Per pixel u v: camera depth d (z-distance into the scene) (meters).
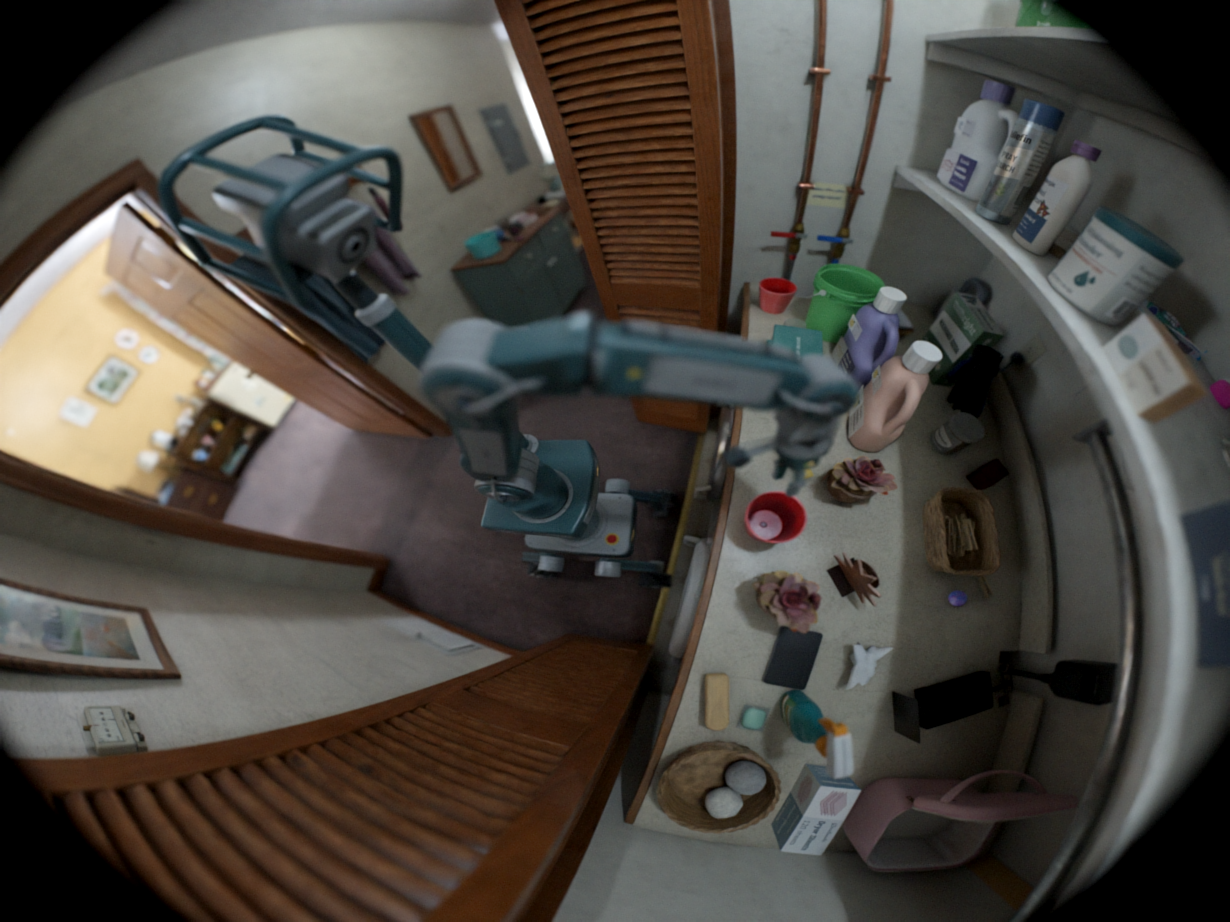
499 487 0.582
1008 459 0.527
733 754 0.368
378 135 0.906
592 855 0.269
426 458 2.010
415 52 0.720
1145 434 0.114
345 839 0.111
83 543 0.372
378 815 0.158
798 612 0.430
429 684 0.785
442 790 0.230
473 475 0.550
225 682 0.375
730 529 0.619
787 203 0.669
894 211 0.574
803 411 0.311
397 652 0.934
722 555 0.598
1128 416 0.126
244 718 0.315
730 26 0.240
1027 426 0.506
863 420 0.579
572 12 0.215
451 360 0.263
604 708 0.559
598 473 0.856
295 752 0.200
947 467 0.570
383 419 1.873
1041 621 0.330
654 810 0.370
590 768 0.328
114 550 0.467
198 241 0.176
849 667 0.445
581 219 0.713
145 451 1.665
